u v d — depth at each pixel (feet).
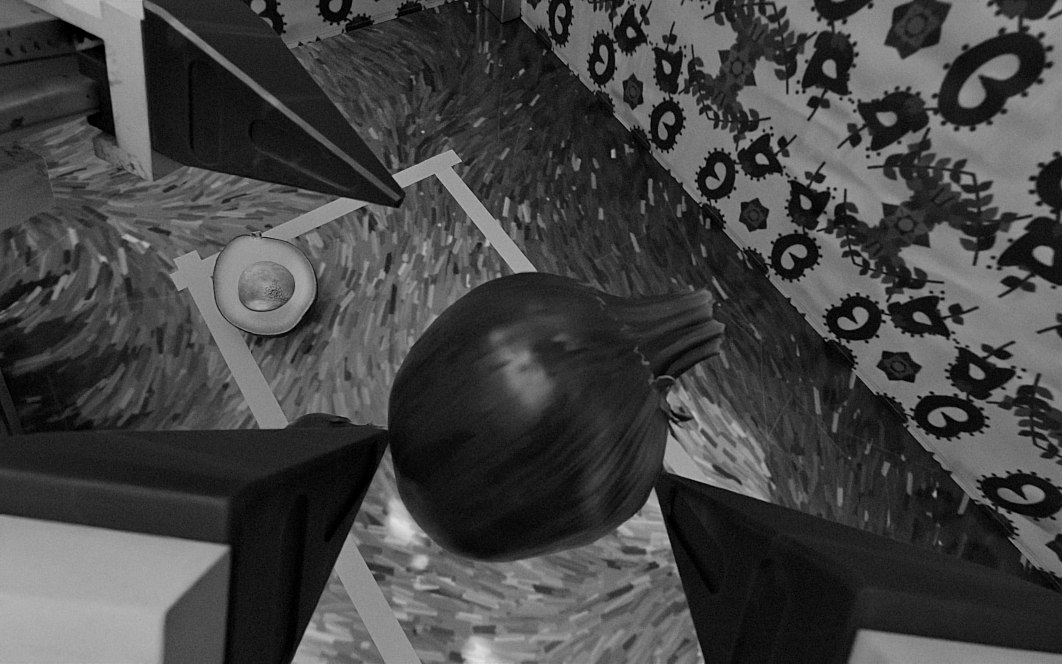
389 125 1.594
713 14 1.267
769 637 0.191
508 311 0.248
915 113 1.018
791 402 1.397
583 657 1.071
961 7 0.881
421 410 0.254
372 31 1.762
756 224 1.494
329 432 0.274
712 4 1.256
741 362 1.425
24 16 0.308
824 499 1.295
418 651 1.032
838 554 0.172
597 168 1.646
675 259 1.540
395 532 1.117
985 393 1.186
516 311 0.246
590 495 0.233
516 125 1.673
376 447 0.296
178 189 1.390
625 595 1.133
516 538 0.251
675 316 0.264
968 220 1.037
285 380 1.218
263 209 1.403
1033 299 1.013
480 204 1.517
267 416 1.177
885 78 1.030
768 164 1.358
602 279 1.471
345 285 1.344
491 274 1.423
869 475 1.341
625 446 0.236
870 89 1.063
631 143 1.716
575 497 0.234
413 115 1.626
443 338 0.257
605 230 1.546
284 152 0.367
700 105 1.442
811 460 1.334
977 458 1.285
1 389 1.093
